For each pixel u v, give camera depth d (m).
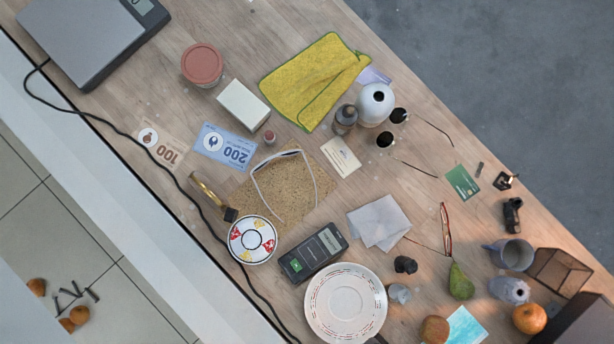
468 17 2.605
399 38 2.594
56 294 2.476
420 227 1.564
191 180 1.496
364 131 1.589
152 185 1.572
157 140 1.583
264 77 1.599
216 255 1.554
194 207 1.567
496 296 1.494
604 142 2.552
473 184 1.575
